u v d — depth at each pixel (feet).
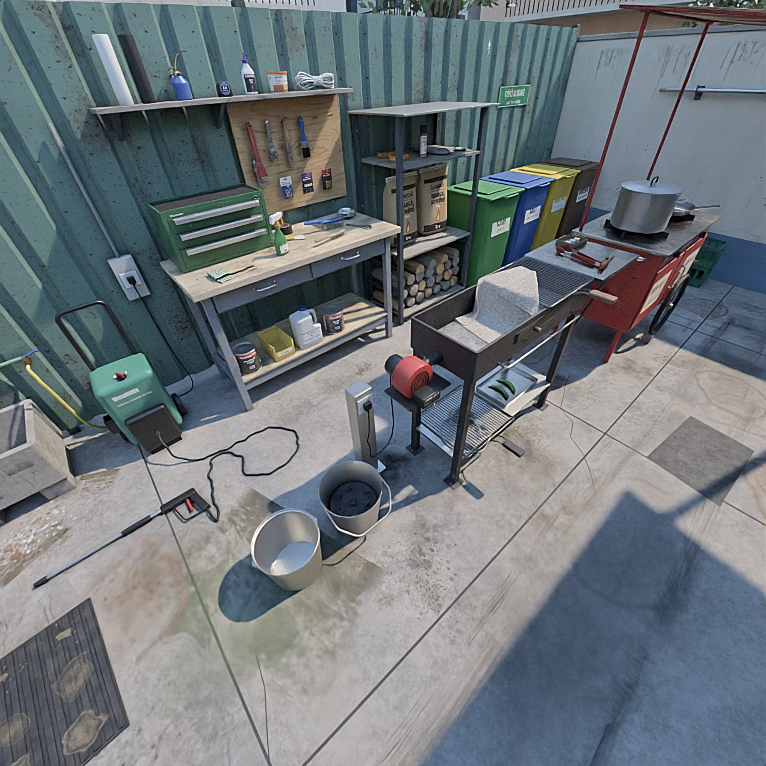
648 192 6.661
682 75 10.155
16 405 6.307
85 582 5.226
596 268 5.929
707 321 9.846
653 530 5.511
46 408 6.932
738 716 3.874
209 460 6.858
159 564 5.398
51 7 4.645
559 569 5.143
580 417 7.341
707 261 10.832
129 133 5.755
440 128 9.821
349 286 10.387
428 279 10.428
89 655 4.510
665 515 5.685
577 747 3.763
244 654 4.509
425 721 3.975
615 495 5.988
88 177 5.738
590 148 12.731
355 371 8.740
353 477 5.923
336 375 8.651
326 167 8.123
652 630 4.530
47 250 5.794
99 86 5.306
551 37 10.745
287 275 6.833
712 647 4.362
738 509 5.702
